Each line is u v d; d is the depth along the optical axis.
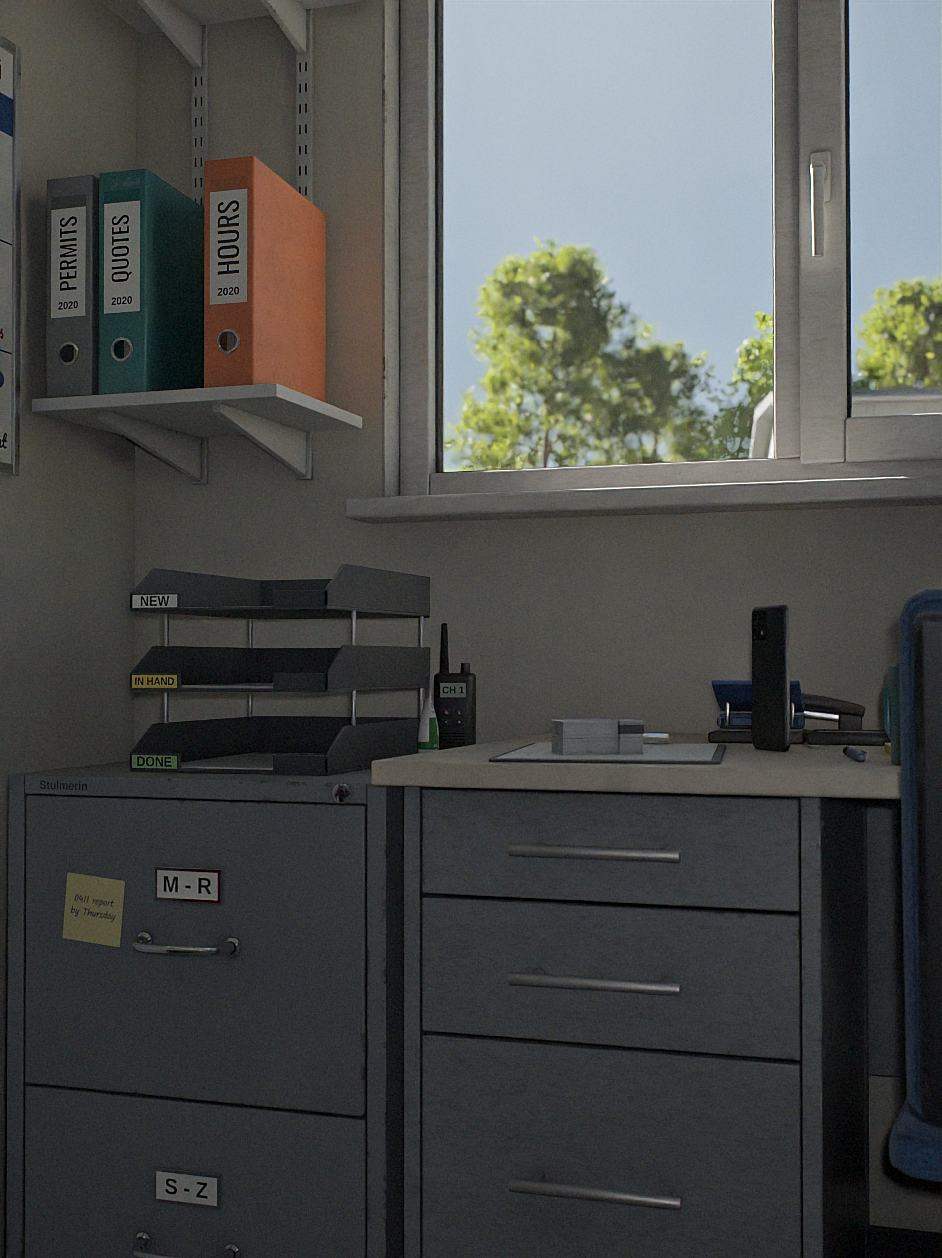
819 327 2.146
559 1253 1.513
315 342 2.282
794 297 2.179
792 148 2.184
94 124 2.348
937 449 2.092
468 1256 1.543
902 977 1.990
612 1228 1.496
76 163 2.301
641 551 2.187
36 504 2.197
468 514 2.182
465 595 2.271
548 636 2.229
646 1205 1.443
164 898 1.703
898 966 1.992
